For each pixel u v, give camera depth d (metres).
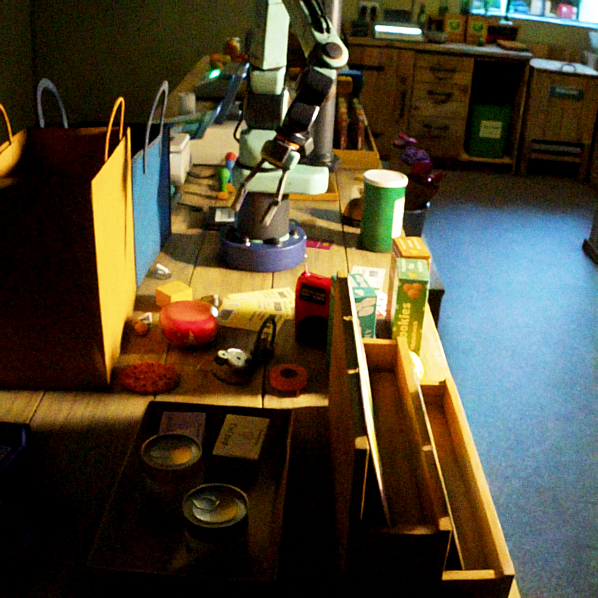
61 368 1.018
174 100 2.765
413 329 1.124
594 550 2.150
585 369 3.101
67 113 5.703
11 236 0.928
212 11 5.441
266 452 0.949
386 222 1.532
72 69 5.546
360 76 2.693
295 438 0.984
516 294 3.706
